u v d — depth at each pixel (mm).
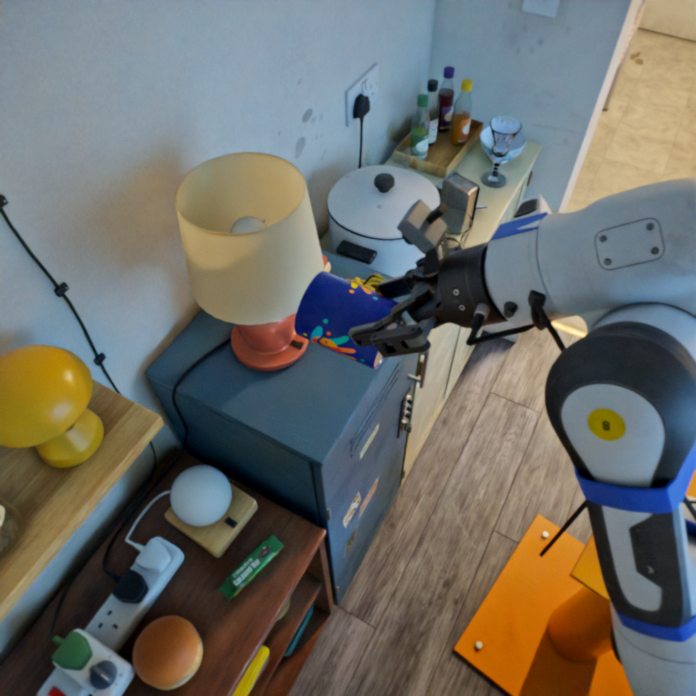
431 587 1688
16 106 590
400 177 1175
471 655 1564
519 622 1612
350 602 1667
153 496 1057
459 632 1612
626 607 442
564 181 1648
